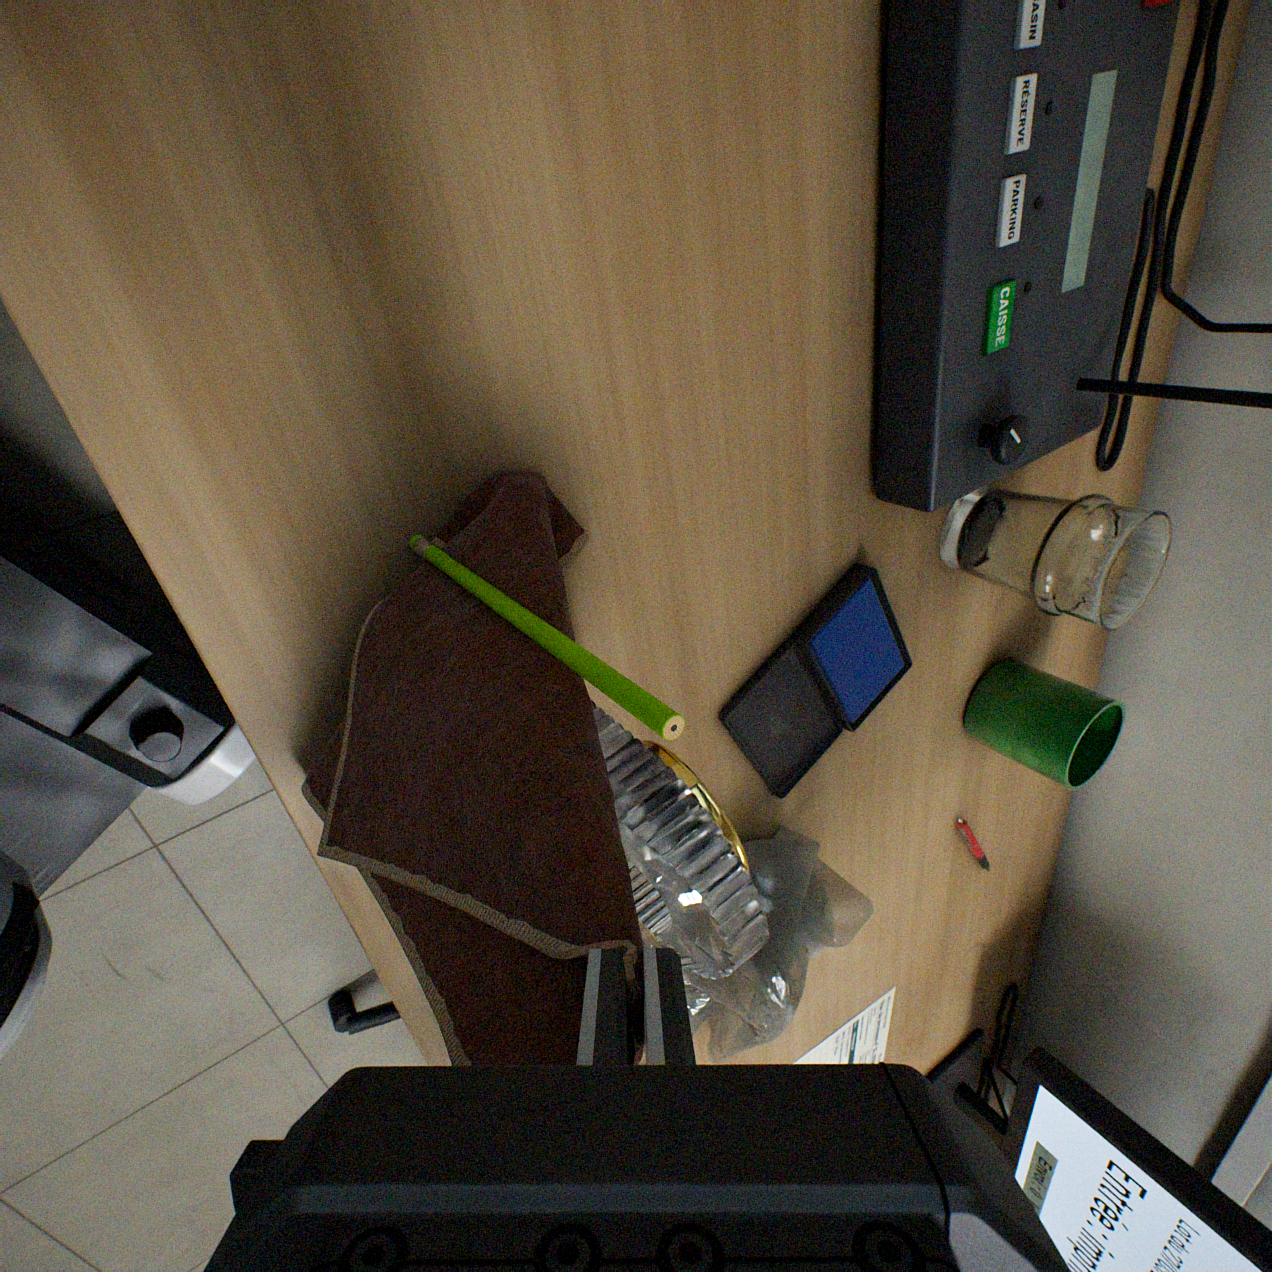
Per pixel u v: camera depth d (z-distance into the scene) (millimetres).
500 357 317
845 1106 107
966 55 326
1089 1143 793
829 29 340
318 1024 1346
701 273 353
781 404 410
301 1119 119
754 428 406
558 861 202
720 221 347
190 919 1134
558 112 292
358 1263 88
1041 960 1045
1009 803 790
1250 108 517
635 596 407
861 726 578
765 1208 94
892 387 425
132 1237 1306
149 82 227
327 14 243
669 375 365
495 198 292
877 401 449
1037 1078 823
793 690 509
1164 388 429
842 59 349
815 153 361
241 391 271
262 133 246
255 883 1169
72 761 807
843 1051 806
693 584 426
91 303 239
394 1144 103
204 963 1175
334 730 342
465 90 272
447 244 289
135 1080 1190
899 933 767
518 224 300
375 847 276
